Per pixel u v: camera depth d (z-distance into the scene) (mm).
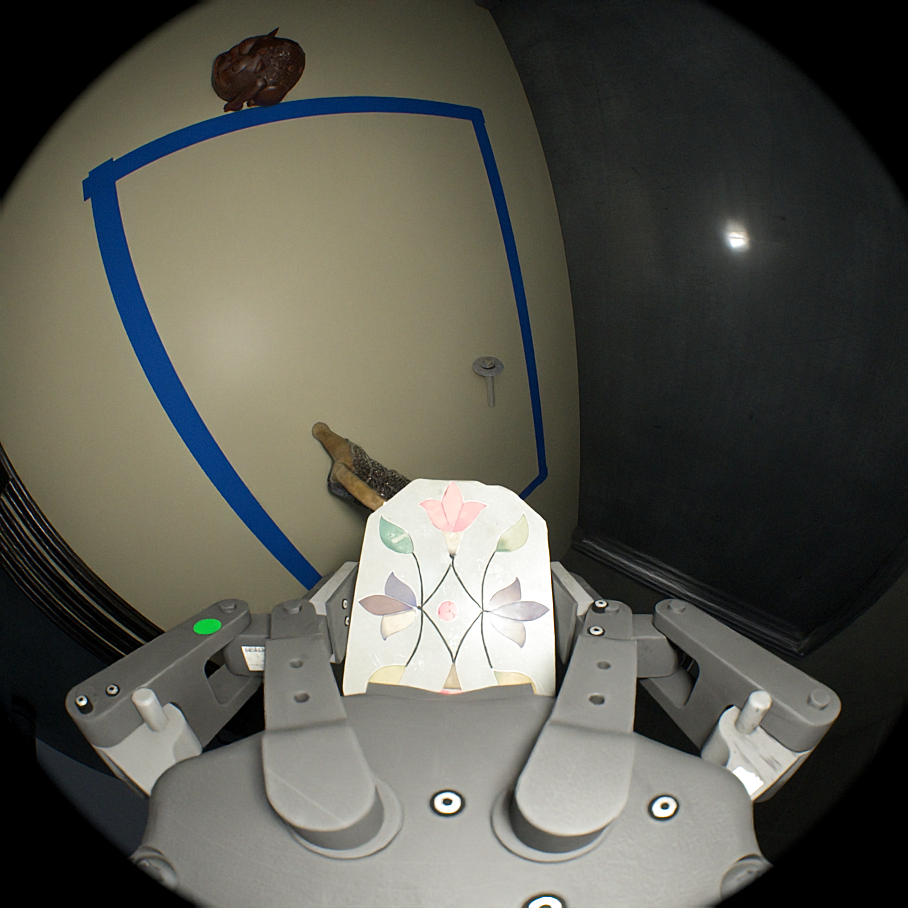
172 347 181
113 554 170
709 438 460
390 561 100
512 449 548
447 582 96
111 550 168
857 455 203
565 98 256
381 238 274
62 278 76
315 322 265
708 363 395
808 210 122
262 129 141
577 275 494
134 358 158
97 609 150
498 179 334
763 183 154
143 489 190
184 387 200
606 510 794
